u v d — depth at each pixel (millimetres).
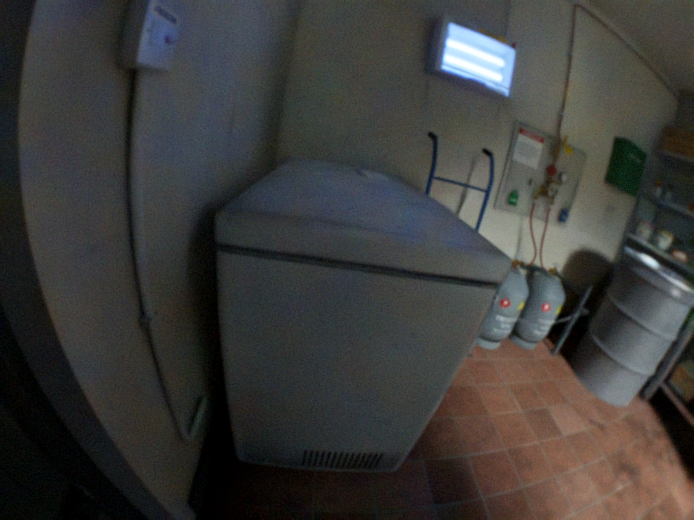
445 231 598
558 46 1173
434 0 1106
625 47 1091
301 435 721
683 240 1349
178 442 553
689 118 1120
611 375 1227
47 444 237
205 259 708
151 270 433
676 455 742
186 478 578
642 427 1014
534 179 1533
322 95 1336
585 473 824
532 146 1445
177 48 337
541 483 820
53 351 222
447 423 1129
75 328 244
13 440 189
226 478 757
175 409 508
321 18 1151
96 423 280
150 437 419
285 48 1088
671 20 576
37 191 167
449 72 1184
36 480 207
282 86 1254
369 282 525
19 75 105
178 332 571
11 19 75
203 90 482
